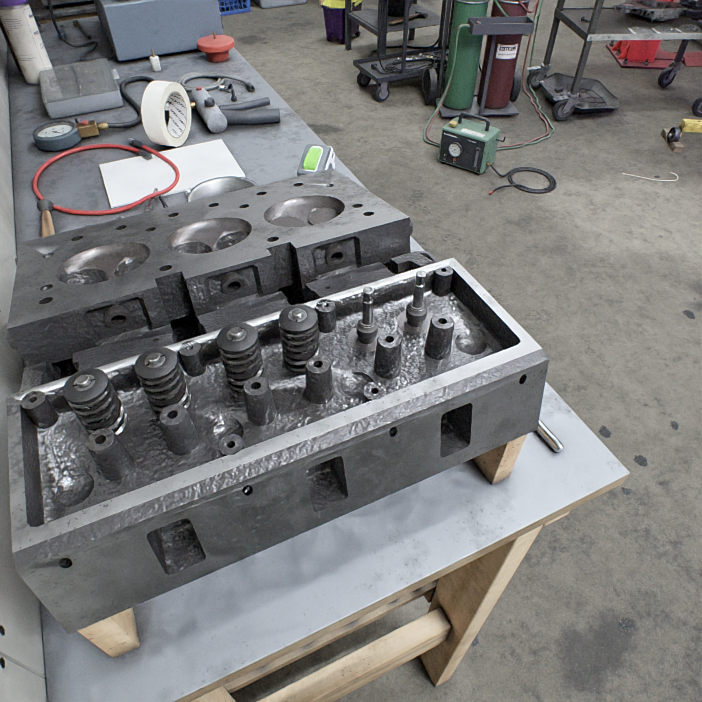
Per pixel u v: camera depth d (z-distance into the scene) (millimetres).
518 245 2294
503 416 427
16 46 1161
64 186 911
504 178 2680
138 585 352
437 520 499
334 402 413
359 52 3930
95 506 327
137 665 416
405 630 909
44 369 446
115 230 596
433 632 907
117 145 1000
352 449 371
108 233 591
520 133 3023
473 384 396
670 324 1963
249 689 1174
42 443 387
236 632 433
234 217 594
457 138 2635
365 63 3409
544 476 530
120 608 356
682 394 1739
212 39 1293
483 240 2319
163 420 360
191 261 512
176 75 1255
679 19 3027
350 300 464
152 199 865
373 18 3673
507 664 1207
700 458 1574
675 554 1377
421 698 1162
